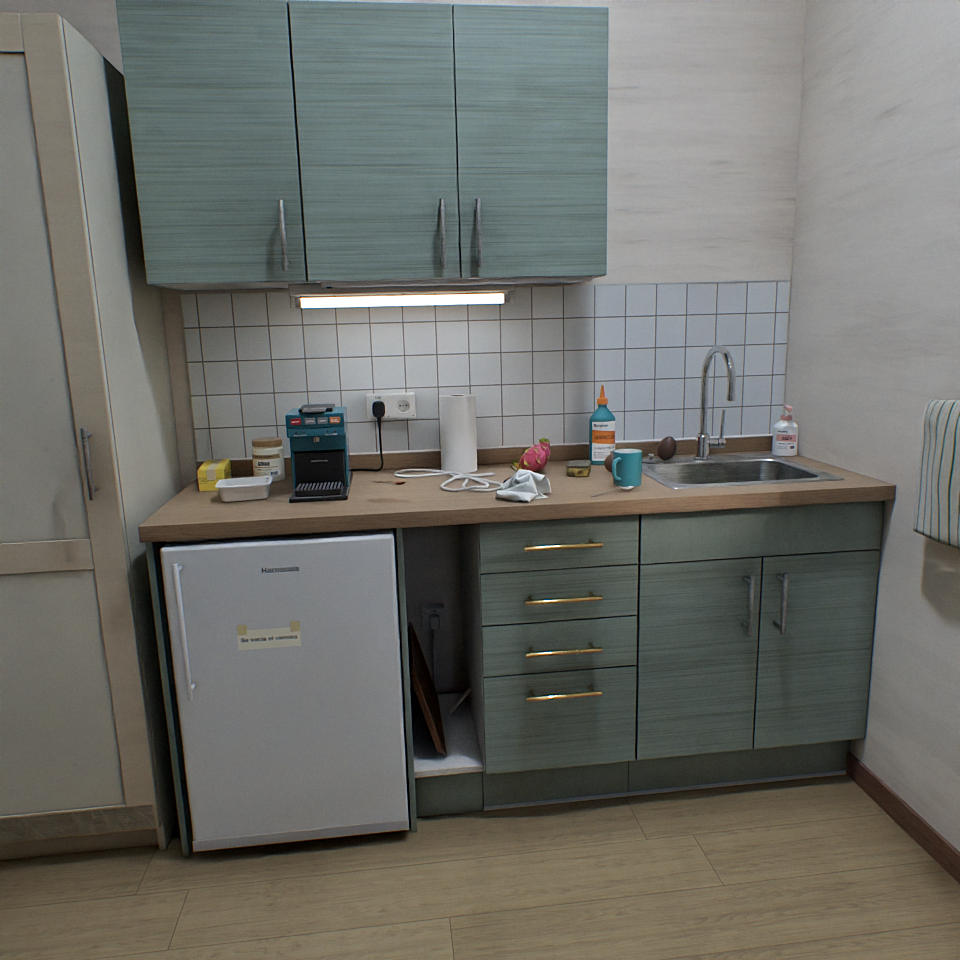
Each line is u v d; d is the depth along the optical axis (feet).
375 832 6.622
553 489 6.778
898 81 6.314
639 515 6.531
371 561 6.141
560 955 5.453
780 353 8.251
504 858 6.456
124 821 6.487
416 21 6.236
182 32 6.045
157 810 6.511
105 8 6.861
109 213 6.069
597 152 6.615
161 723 6.717
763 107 7.745
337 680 6.306
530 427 8.072
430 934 5.672
